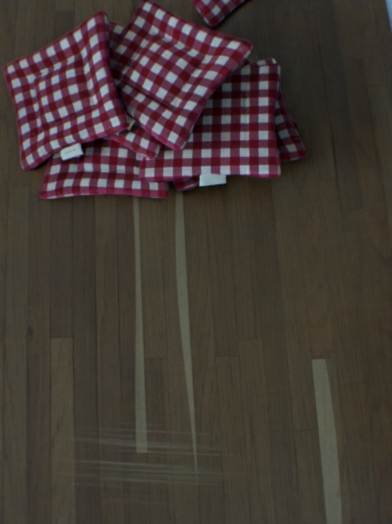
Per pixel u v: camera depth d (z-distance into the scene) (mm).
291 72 729
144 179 654
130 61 670
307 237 674
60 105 673
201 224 682
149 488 611
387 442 615
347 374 634
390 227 674
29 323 660
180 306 659
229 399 632
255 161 638
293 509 601
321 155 699
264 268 667
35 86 695
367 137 704
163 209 689
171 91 641
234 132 649
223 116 655
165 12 664
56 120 681
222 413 628
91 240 682
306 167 696
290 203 685
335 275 662
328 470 610
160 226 683
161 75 645
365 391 629
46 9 766
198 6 748
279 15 751
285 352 642
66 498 611
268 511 601
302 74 728
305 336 646
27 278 673
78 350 650
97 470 617
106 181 676
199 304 659
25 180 704
